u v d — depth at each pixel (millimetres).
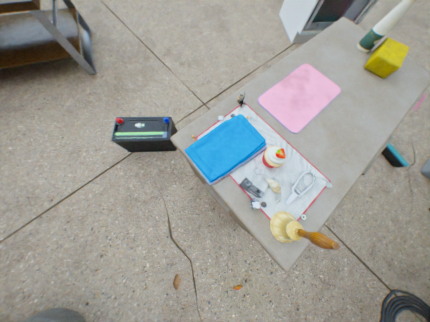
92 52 1219
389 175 1045
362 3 1190
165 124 859
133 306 718
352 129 486
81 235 798
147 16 1412
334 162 442
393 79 578
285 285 789
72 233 798
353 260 852
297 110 493
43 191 855
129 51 1252
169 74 1201
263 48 1381
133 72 1182
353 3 1181
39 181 871
